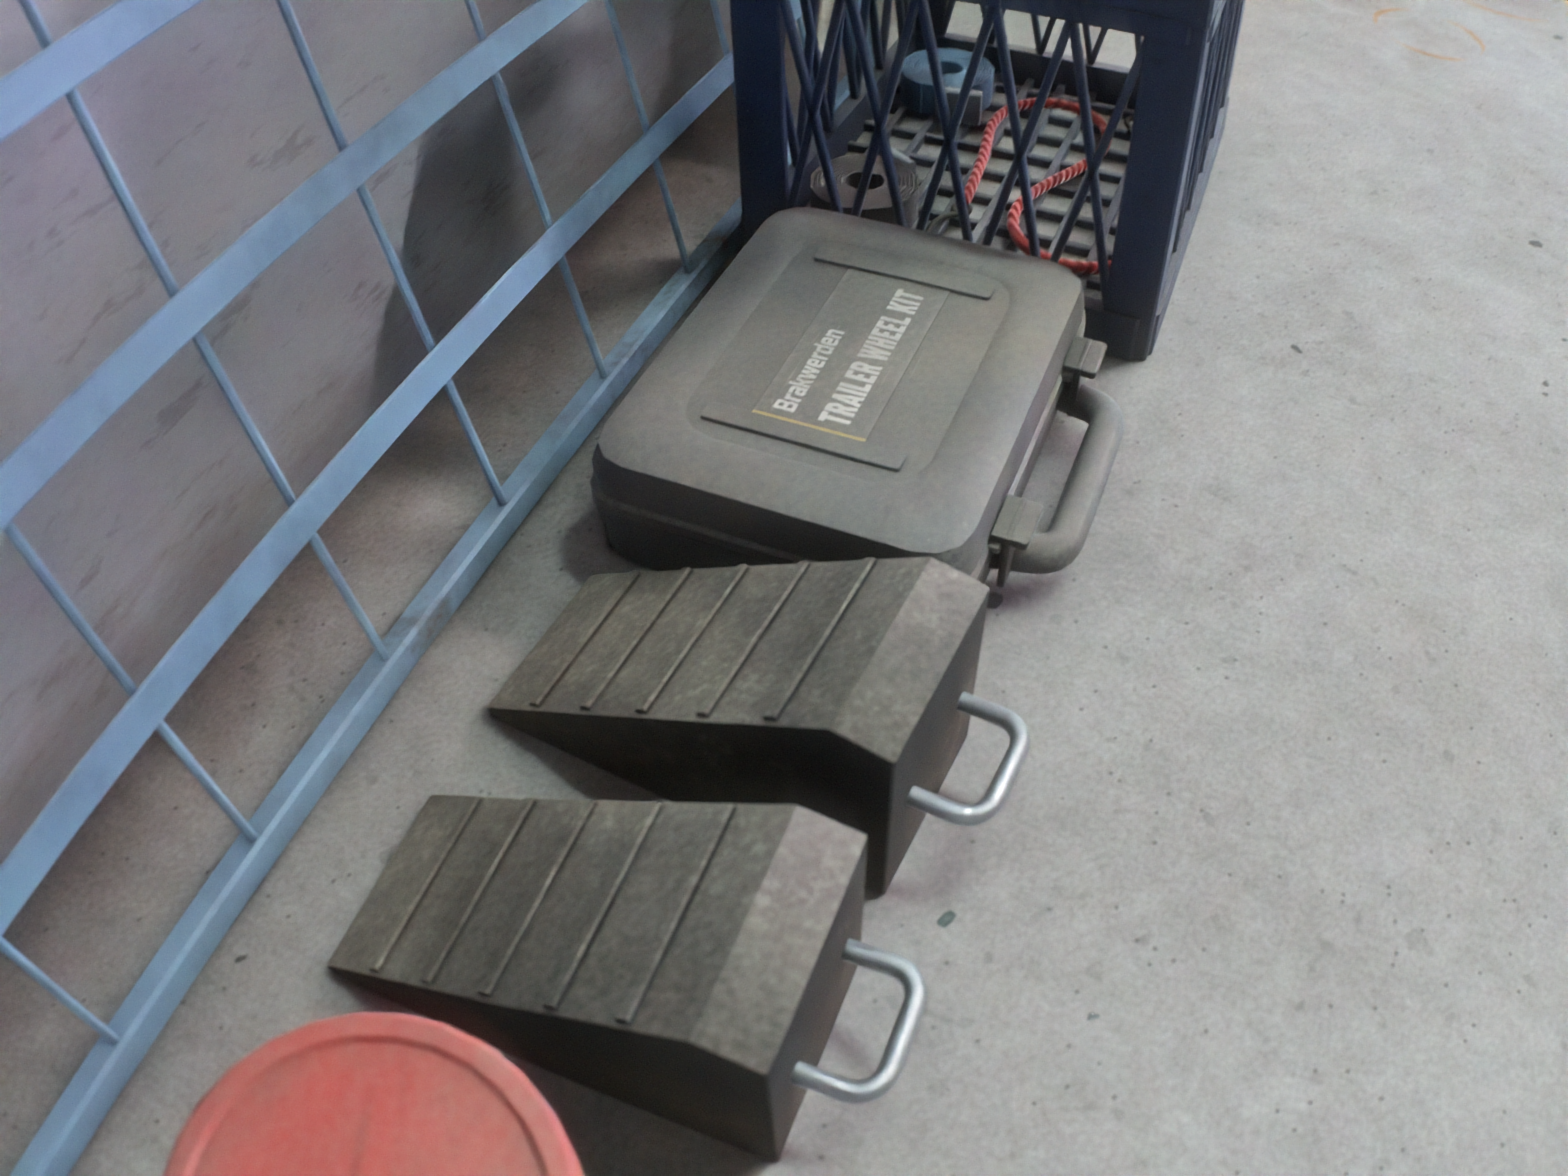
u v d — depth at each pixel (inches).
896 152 32.14
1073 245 30.98
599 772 21.89
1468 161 34.56
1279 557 24.36
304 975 19.51
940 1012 18.79
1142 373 28.10
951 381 23.73
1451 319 29.31
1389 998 18.30
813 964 15.26
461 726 22.63
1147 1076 17.88
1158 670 22.73
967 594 18.89
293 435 24.95
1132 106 36.17
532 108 29.16
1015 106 25.01
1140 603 23.77
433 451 27.42
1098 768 21.46
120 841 21.22
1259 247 31.34
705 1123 17.16
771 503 21.89
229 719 22.92
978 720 22.23
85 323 18.85
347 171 19.57
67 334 18.55
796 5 32.12
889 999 18.97
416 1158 12.96
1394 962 18.69
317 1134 13.13
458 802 20.72
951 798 21.24
